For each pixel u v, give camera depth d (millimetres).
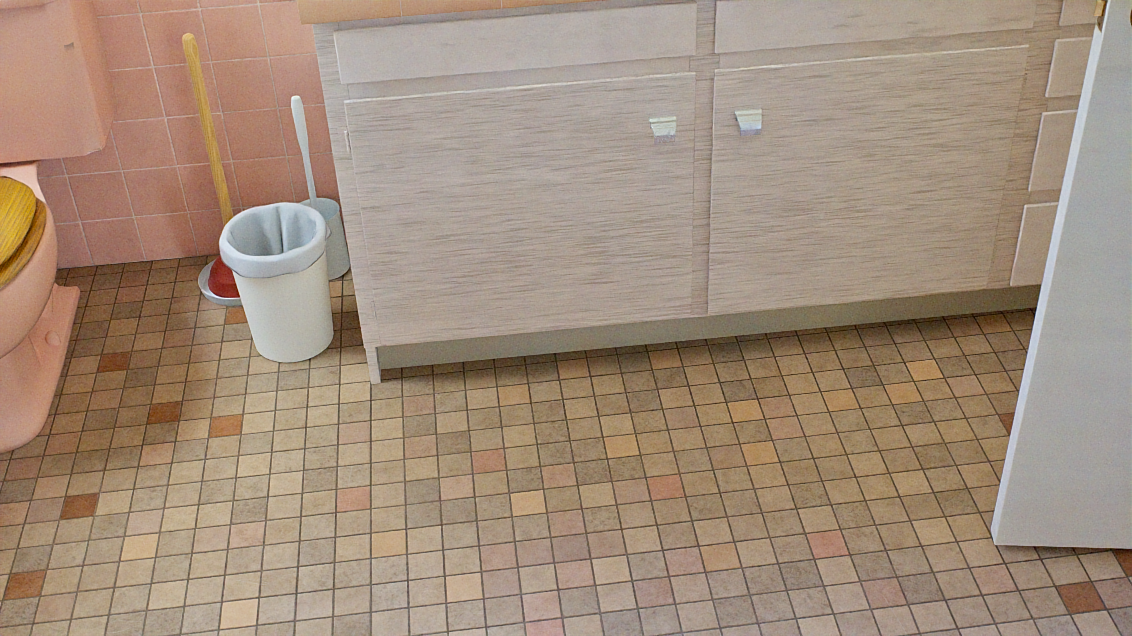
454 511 2260
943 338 2579
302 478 2339
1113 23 1606
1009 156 2345
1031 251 2472
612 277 2410
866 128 2282
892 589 2088
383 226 2299
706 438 2379
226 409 2492
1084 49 2235
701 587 2107
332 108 2171
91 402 2523
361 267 2356
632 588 2111
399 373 2557
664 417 2430
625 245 2373
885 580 2103
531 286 2404
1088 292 1837
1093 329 1873
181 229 2857
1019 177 2386
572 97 2191
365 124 2182
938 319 2626
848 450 2341
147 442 2427
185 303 2764
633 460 2342
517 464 2345
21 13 2322
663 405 2454
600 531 2212
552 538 2202
